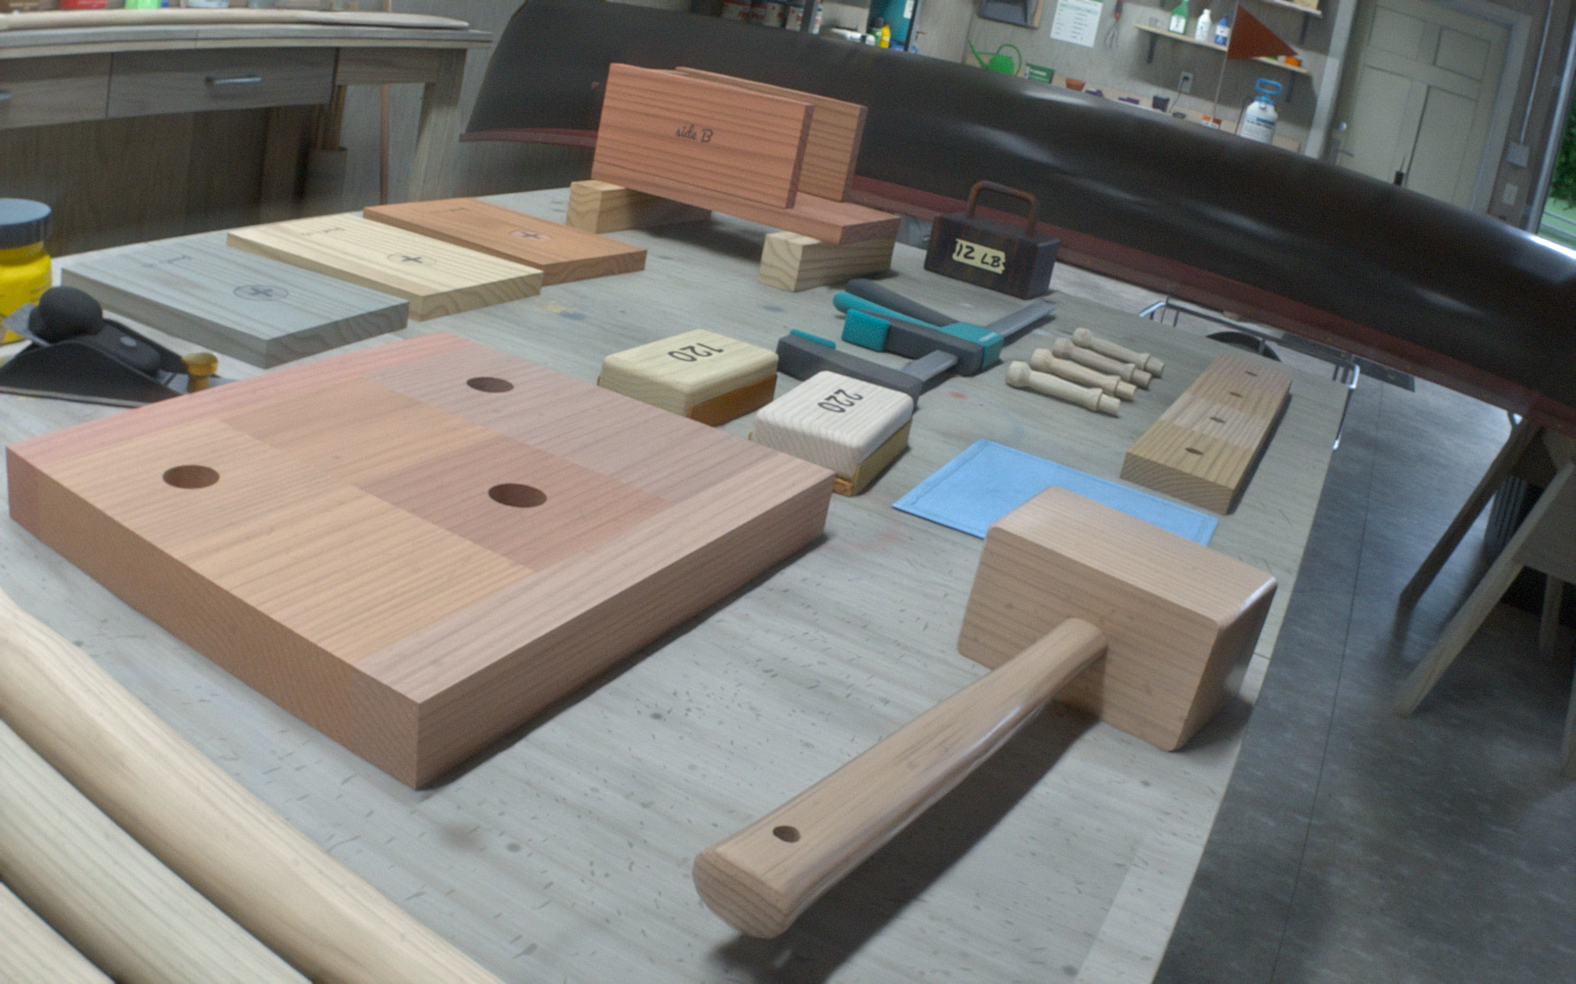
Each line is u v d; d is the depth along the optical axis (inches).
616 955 13.40
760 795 16.88
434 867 14.05
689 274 44.36
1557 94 226.81
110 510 17.31
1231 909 68.78
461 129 146.08
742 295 42.91
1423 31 242.49
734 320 39.61
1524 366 85.49
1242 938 66.29
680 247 48.37
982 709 16.97
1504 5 226.92
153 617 17.21
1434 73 243.54
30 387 23.47
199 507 18.10
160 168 107.65
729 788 16.88
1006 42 278.96
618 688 18.66
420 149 109.73
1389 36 246.31
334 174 124.07
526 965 12.92
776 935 12.86
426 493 20.34
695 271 44.97
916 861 16.14
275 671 16.03
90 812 11.31
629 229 49.74
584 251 41.40
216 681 16.33
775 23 177.64
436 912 13.34
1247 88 257.89
